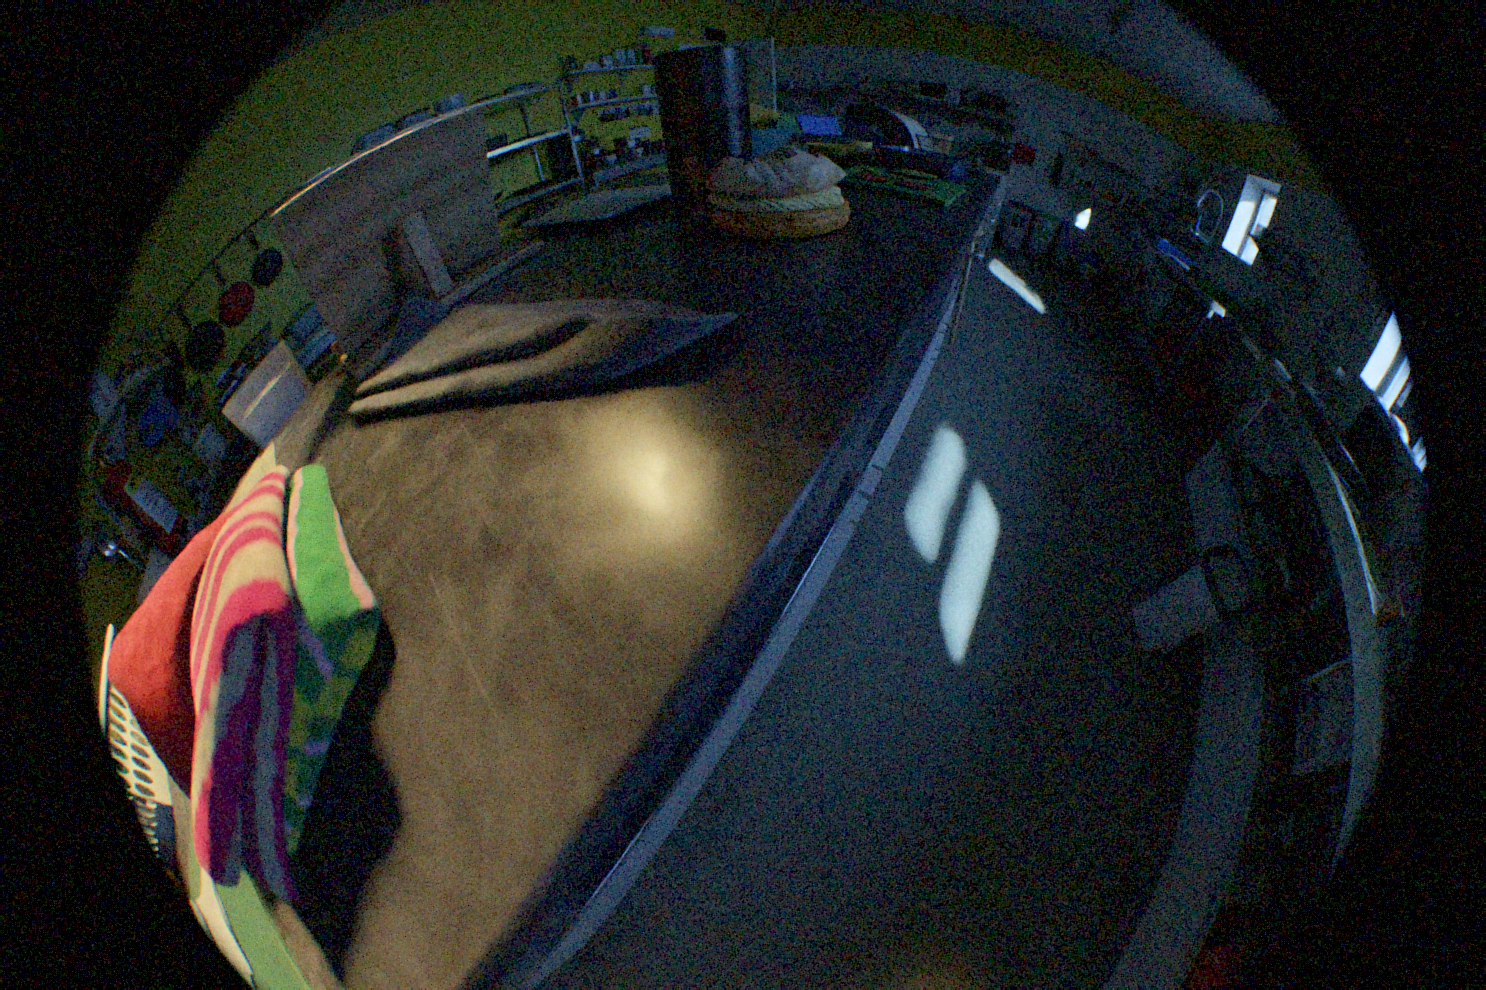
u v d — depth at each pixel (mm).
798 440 150
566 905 379
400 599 121
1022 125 1912
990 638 1050
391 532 139
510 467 153
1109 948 383
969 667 1011
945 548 1223
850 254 261
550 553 129
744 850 796
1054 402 1619
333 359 505
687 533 130
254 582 53
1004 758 857
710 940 653
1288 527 576
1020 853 695
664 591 120
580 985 535
